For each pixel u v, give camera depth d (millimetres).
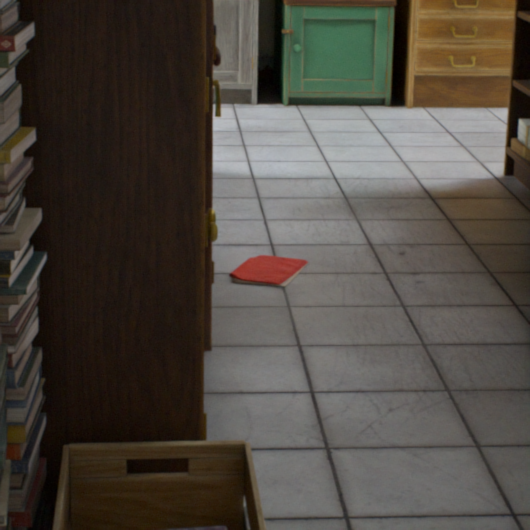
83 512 2086
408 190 4606
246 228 4092
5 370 1750
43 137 2033
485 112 6081
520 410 2768
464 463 2518
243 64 6090
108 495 2082
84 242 2083
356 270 3693
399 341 3153
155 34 2004
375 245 3938
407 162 5036
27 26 1836
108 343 2131
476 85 6163
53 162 2045
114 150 2047
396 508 2338
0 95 1787
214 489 2096
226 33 6054
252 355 3045
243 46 6068
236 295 3462
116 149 2047
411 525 2279
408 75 6115
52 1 1979
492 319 3318
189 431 2183
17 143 1822
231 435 2620
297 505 2341
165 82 2024
